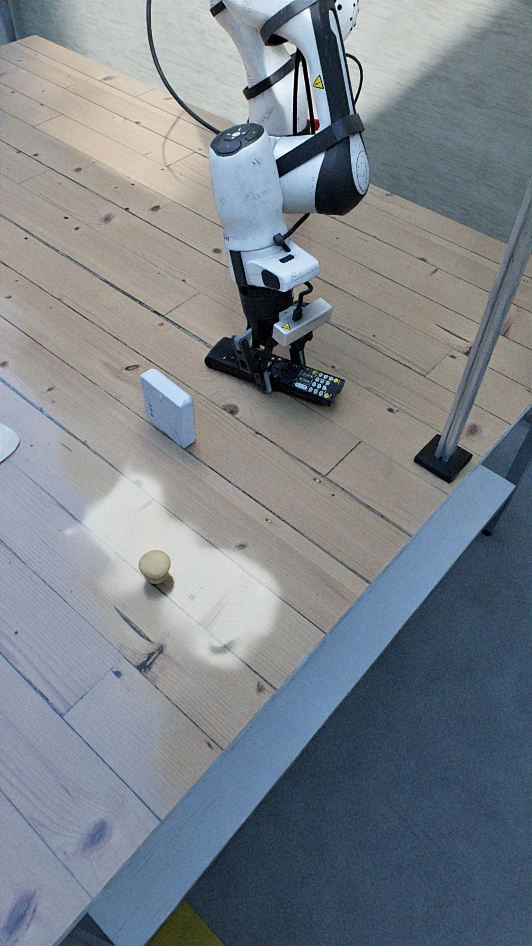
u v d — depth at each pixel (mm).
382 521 894
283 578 837
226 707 736
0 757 697
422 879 1297
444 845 1334
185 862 1103
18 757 698
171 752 705
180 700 739
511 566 1735
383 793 1389
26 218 1314
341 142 843
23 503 896
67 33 2479
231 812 1151
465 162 1715
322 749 1440
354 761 1426
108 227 1303
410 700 1511
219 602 814
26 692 740
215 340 1109
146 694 742
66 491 910
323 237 1303
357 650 1339
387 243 1297
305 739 1229
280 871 1298
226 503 905
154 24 2164
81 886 629
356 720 1480
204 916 1250
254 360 1001
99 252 1252
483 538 1786
